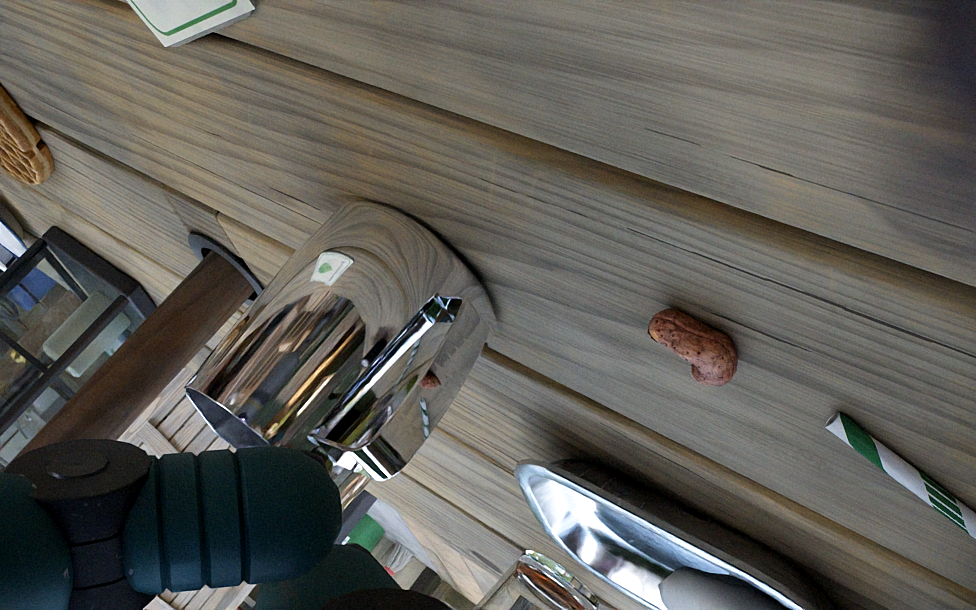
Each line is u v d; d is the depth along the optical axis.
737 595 0.402
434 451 0.631
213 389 0.351
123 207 0.677
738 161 0.227
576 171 0.278
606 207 0.278
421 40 0.274
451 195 0.336
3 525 0.153
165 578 0.168
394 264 0.358
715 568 0.439
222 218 0.546
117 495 0.161
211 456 0.175
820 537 0.352
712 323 0.289
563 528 0.507
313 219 0.445
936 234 0.204
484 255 0.356
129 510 0.164
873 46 0.179
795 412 0.297
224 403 0.346
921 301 0.224
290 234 0.483
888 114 0.188
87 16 0.435
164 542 0.165
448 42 0.266
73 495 0.158
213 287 0.593
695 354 0.285
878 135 0.194
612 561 0.506
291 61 0.351
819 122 0.201
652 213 0.266
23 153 0.679
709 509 0.401
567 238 0.307
